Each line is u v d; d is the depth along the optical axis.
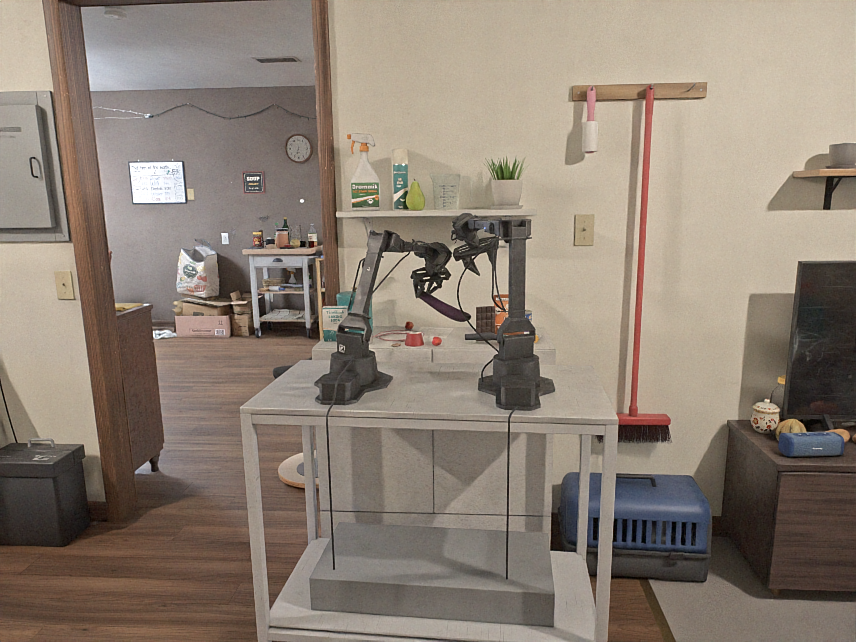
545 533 1.939
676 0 2.136
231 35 4.246
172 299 6.688
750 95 2.180
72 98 2.361
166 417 3.968
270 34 4.233
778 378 2.284
